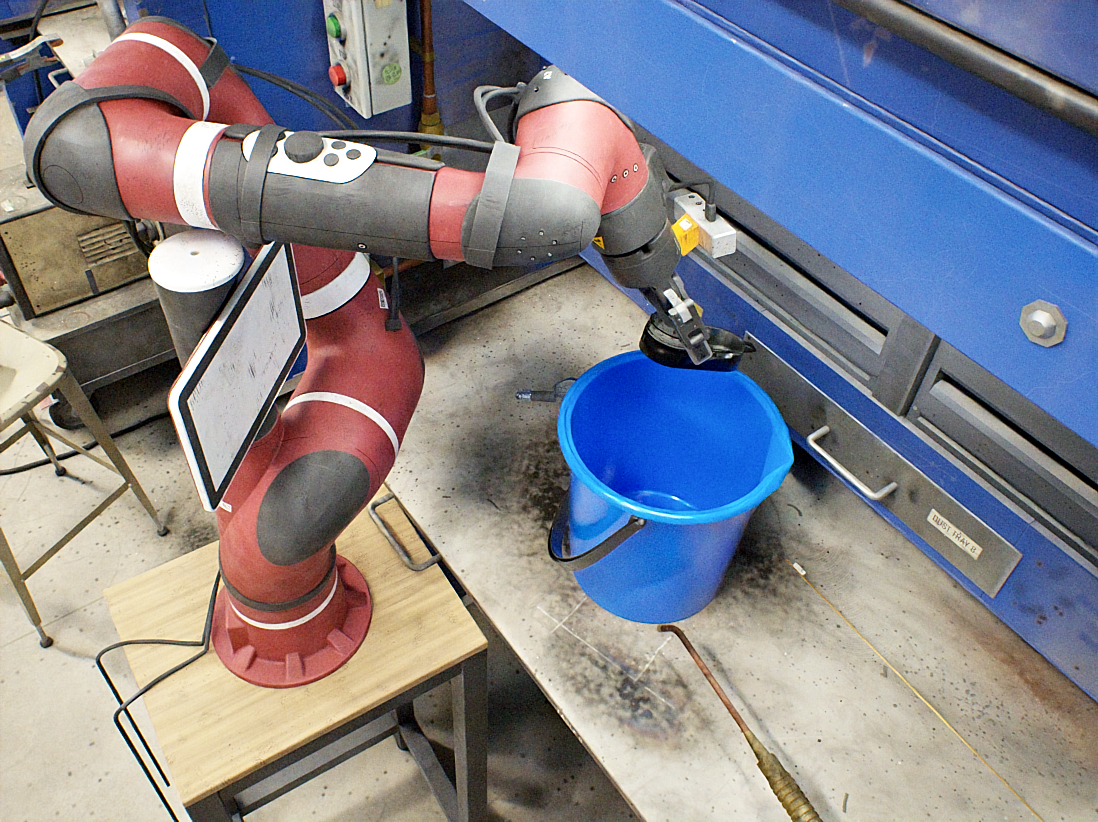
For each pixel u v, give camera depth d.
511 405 1.556
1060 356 0.311
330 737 1.240
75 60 2.257
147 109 0.836
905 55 0.315
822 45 0.340
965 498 1.120
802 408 1.286
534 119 0.835
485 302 1.705
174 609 1.319
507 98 1.480
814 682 1.243
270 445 1.032
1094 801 1.150
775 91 0.364
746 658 1.264
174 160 0.800
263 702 1.232
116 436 2.667
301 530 1.035
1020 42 0.264
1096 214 0.284
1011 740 1.198
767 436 1.203
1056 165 0.288
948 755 1.183
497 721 2.149
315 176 0.784
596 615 1.301
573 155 0.798
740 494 1.299
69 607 2.311
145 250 0.993
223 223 0.816
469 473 1.459
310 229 0.802
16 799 2.005
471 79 1.418
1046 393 0.320
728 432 1.291
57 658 2.221
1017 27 0.263
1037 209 0.299
